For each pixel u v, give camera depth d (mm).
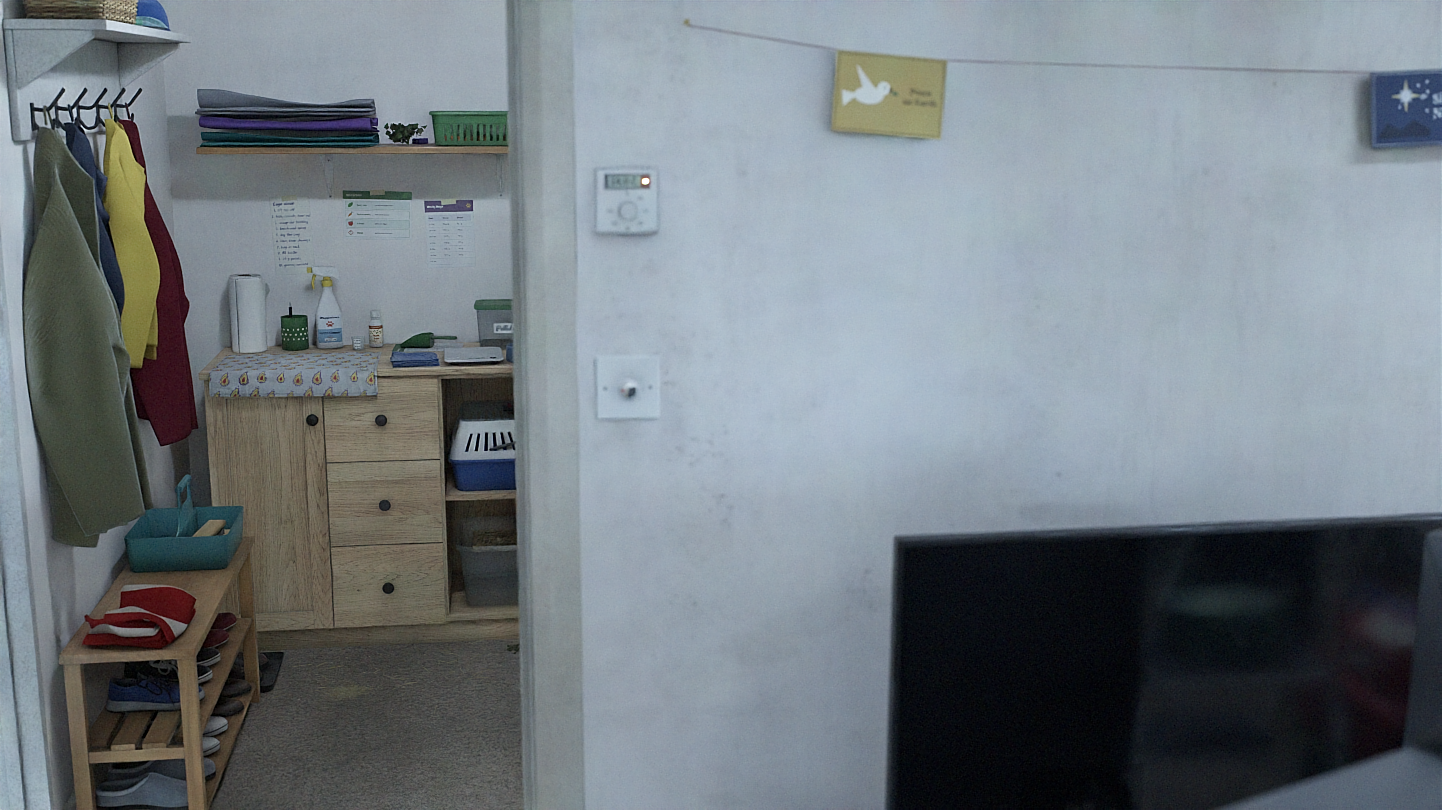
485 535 4743
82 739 3216
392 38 4554
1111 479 2156
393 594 4444
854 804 2199
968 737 1963
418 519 4409
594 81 1934
